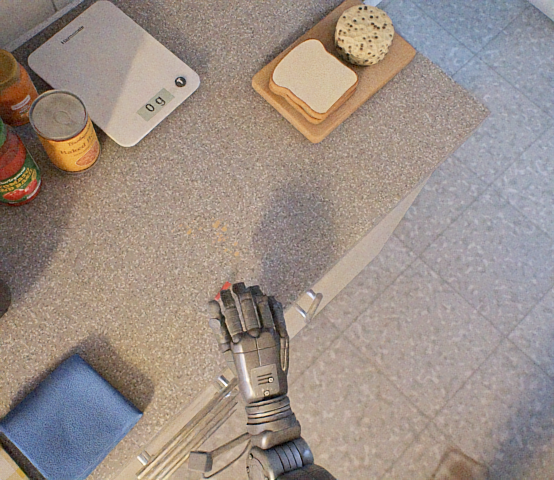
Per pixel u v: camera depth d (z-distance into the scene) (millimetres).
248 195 1026
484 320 1939
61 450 873
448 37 2259
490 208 2060
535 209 2069
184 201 1016
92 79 1053
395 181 1052
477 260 2000
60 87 1044
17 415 869
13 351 925
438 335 1915
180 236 996
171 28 1116
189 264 983
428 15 2283
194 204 1015
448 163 2102
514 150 2133
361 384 1853
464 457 1808
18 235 979
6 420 869
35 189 981
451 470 1794
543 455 1826
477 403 1859
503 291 1973
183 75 1068
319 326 1898
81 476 867
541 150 2140
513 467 1810
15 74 951
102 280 966
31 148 1026
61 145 933
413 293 1951
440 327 1923
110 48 1074
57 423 885
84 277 965
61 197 1004
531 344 1926
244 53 1110
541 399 1876
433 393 1859
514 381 1887
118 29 1087
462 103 1108
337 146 1066
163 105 1047
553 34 2290
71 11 1112
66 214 995
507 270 1996
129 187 1017
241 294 886
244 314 878
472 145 2129
